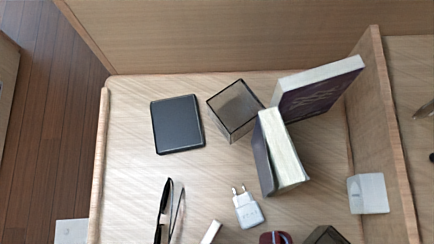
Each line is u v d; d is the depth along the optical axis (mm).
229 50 604
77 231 1386
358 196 538
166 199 594
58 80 1616
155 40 565
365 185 496
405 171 462
